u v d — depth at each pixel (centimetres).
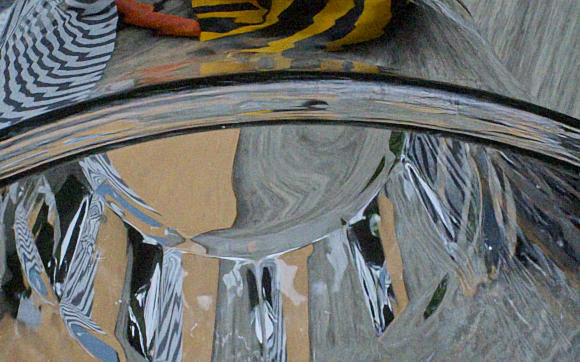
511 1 47.0
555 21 46.6
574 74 45.8
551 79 45.8
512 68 46.0
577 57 46.1
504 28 46.6
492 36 46.5
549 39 46.4
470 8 46.9
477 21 46.8
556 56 46.1
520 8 46.8
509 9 46.9
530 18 46.7
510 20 46.7
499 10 46.9
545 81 45.8
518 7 46.9
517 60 46.1
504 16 46.8
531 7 46.8
